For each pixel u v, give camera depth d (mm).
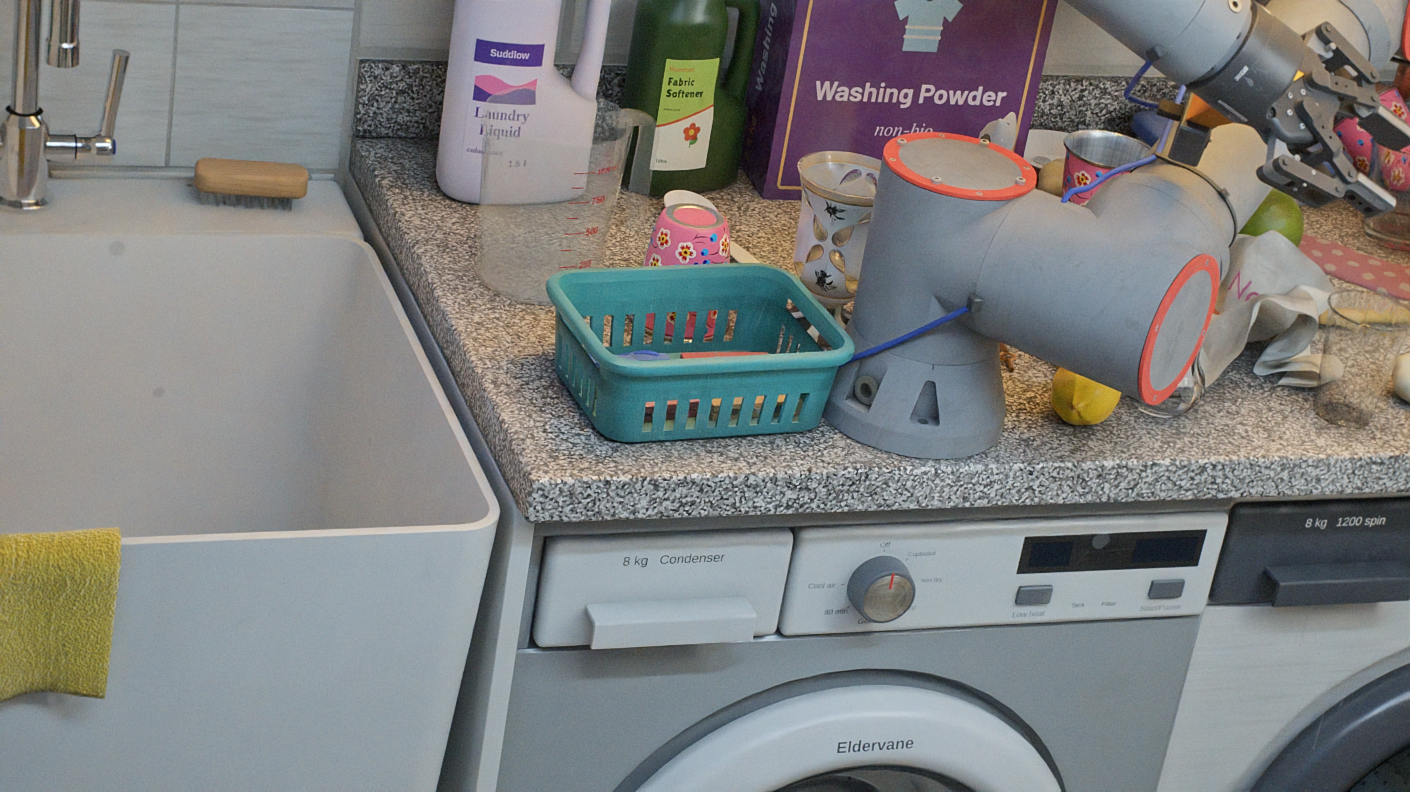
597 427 2121
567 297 2193
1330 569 2395
